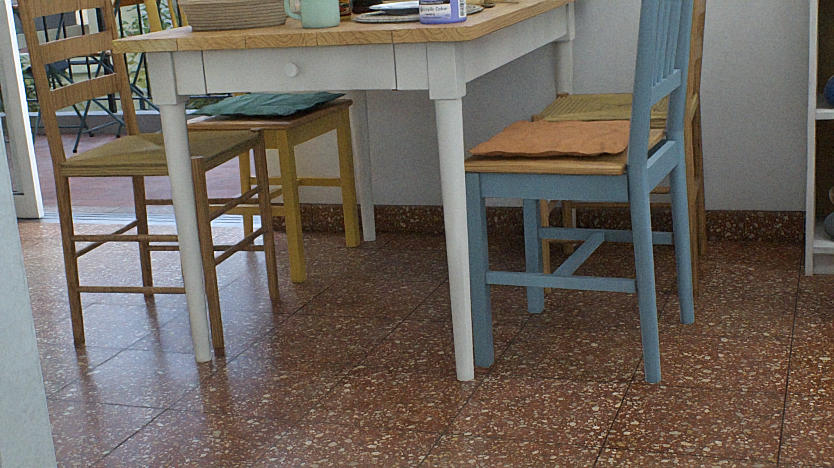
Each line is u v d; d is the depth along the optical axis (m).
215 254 3.570
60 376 2.629
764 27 3.143
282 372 2.556
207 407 2.393
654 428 2.145
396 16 2.393
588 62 3.333
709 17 3.185
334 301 3.027
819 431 2.085
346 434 2.215
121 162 2.676
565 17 3.181
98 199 4.489
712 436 2.096
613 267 3.146
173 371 2.610
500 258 3.307
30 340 1.249
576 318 2.766
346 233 3.534
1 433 1.208
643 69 2.190
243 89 2.429
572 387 2.360
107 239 2.741
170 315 3.009
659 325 2.679
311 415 2.315
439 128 2.301
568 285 2.378
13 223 1.219
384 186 3.658
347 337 2.749
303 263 3.214
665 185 3.351
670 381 2.355
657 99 2.321
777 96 3.179
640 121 2.218
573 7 3.228
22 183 4.188
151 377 2.583
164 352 2.737
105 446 2.239
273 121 3.124
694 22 2.686
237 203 2.835
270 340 2.766
